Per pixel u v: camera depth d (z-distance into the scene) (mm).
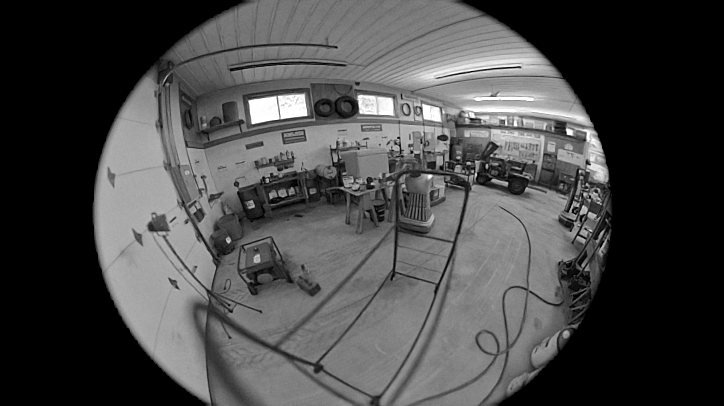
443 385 503
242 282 1661
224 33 630
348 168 3472
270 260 1417
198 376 377
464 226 2323
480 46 1101
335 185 4679
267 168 3580
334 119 3829
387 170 3516
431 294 1334
